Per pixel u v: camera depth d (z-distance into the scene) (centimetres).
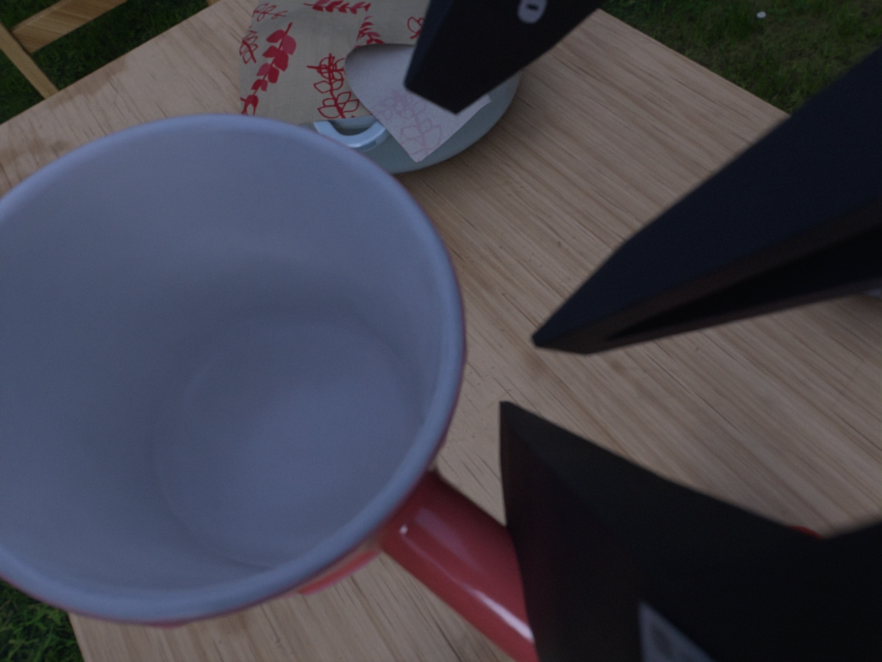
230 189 10.5
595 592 5.4
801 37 140.9
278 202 10.8
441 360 8.2
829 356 42.3
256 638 39.8
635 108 56.5
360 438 14.1
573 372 45.0
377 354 14.7
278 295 14.0
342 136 47.9
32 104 180.3
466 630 37.9
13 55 156.5
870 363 41.6
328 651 38.7
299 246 12.1
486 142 57.6
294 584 7.2
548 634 7.0
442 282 8.5
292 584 7.2
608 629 5.2
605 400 43.5
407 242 9.4
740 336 44.1
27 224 8.9
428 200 55.4
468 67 9.0
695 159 52.5
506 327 47.7
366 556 10.0
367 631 38.9
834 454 39.2
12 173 67.5
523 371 45.7
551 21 8.9
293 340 14.8
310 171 9.8
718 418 41.6
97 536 9.3
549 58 61.7
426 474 8.0
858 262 6.1
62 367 10.5
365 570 40.7
